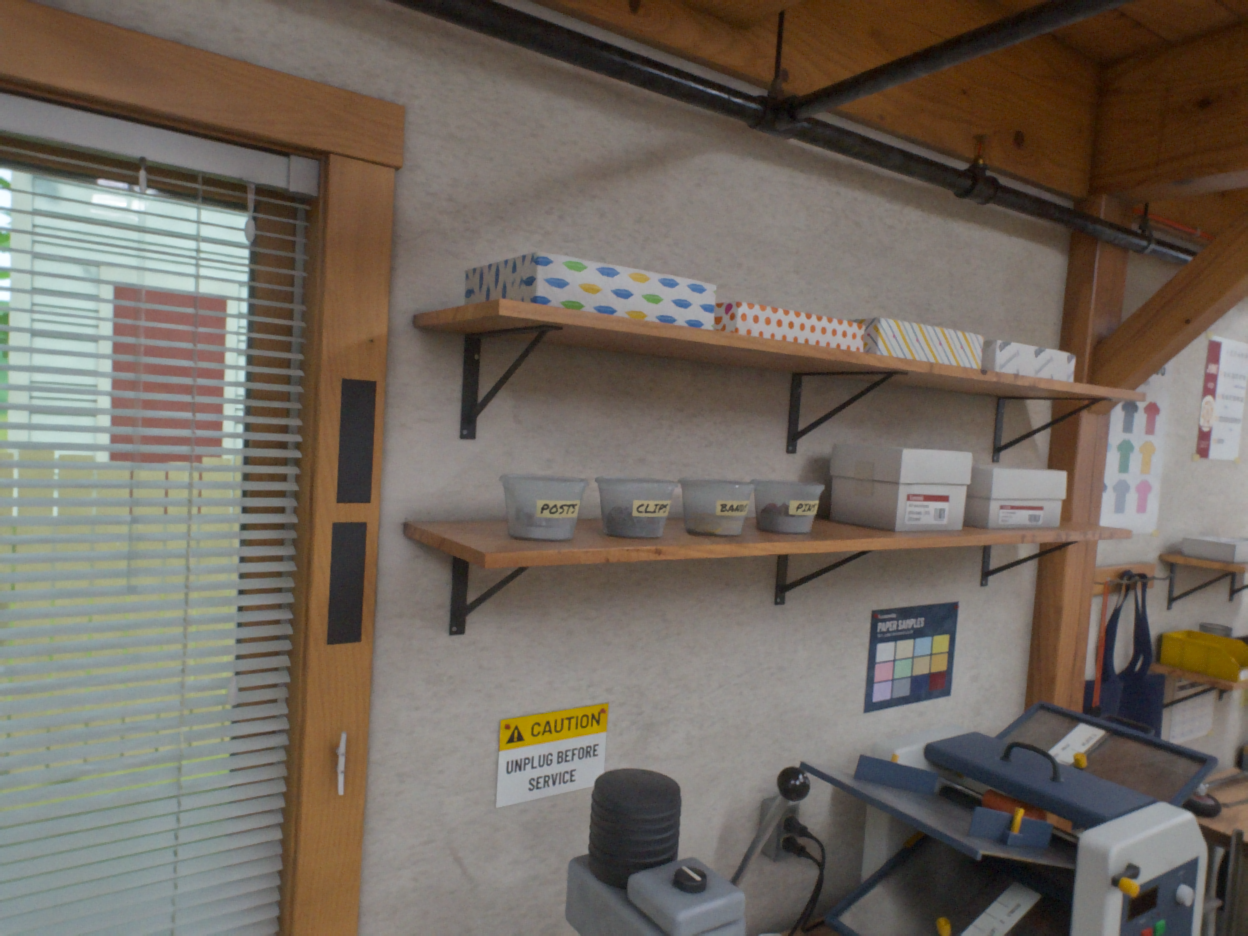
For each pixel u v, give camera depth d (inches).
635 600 56.86
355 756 46.32
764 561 63.19
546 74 49.87
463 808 51.08
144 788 42.66
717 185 57.62
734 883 42.88
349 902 46.88
